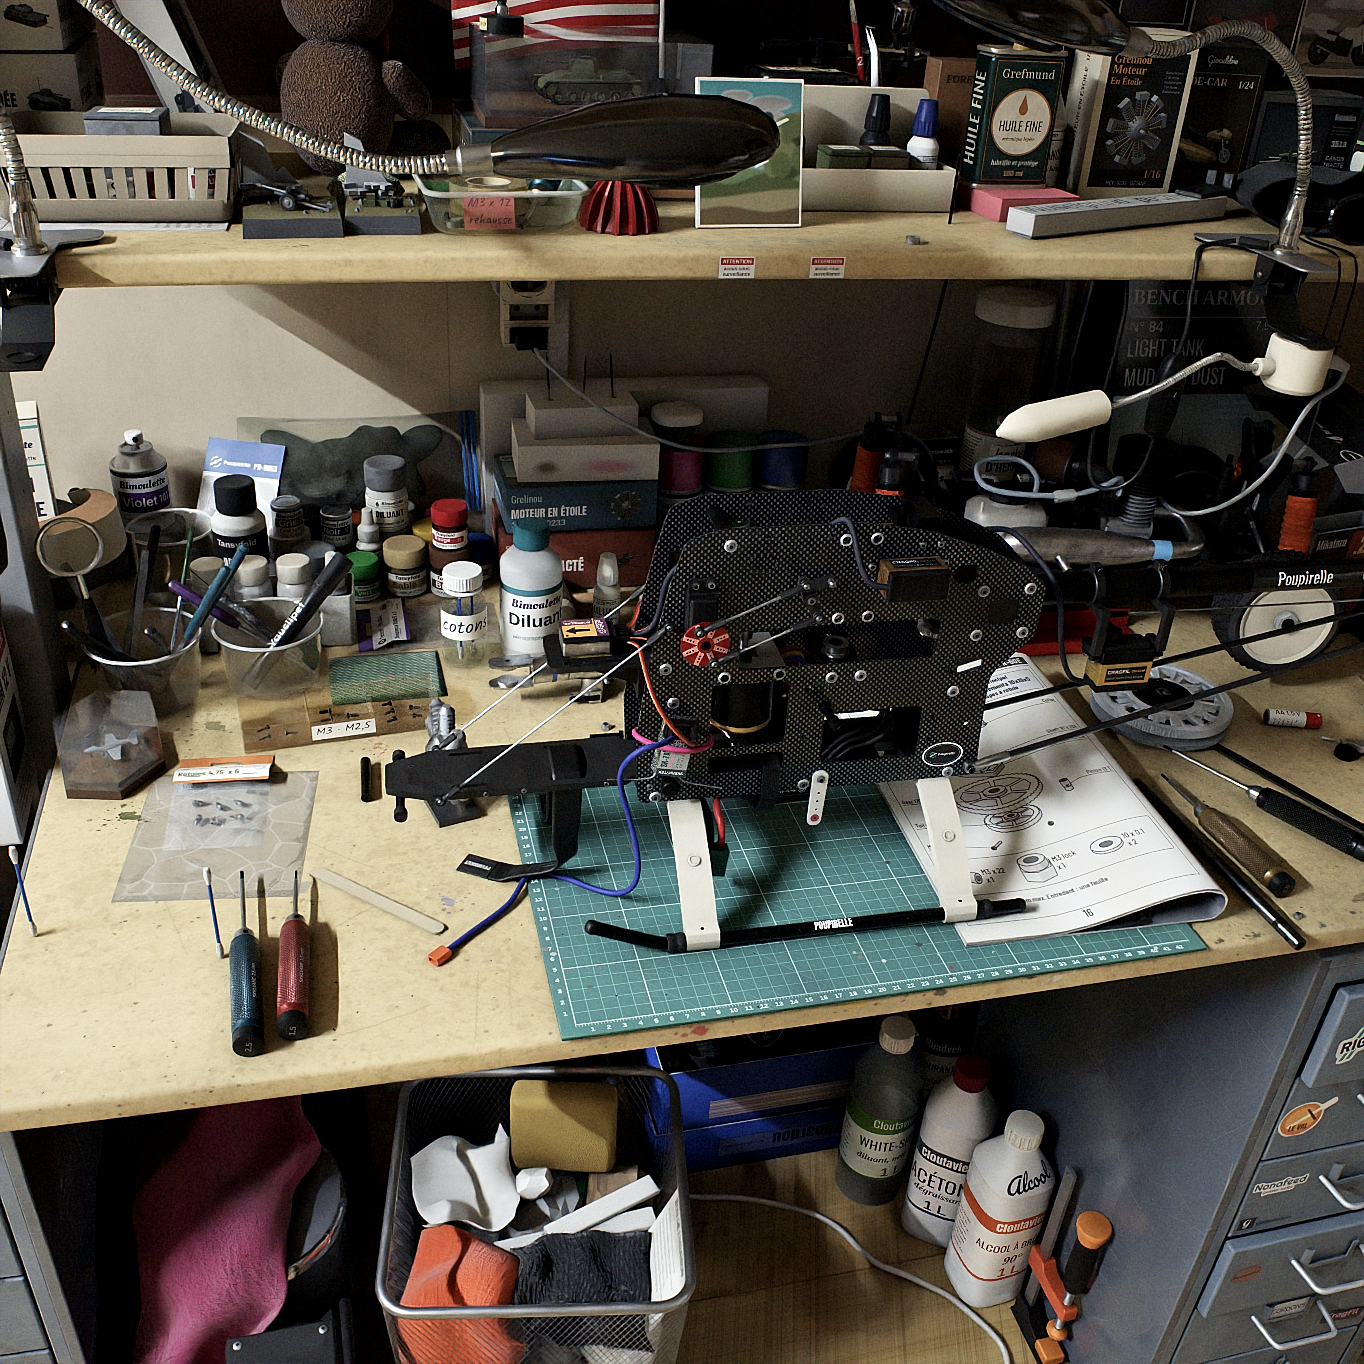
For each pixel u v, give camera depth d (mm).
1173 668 1209
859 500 881
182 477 1328
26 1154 1031
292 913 880
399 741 1082
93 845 947
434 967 864
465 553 1276
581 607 1296
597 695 1144
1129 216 1029
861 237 953
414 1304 1187
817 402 1451
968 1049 1644
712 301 1365
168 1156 1246
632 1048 837
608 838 985
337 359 1305
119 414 1282
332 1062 790
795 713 896
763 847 986
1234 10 1323
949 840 925
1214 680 1244
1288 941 925
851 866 973
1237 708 1202
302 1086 788
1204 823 1030
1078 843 983
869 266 922
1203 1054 1155
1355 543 1277
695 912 886
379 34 1006
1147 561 1269
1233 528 1272
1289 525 1224
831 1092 1627
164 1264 1181
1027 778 1054
